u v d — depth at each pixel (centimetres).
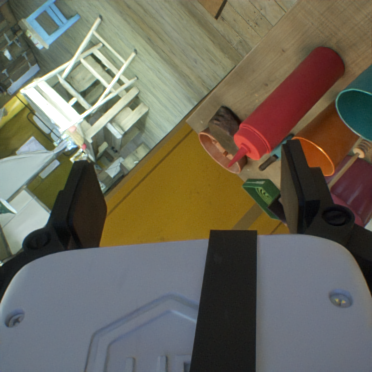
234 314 9.4
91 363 9.3
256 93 78.2
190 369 8.4
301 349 8.9
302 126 74.8
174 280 10.7
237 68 76.2
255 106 82.7
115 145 542.1
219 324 9.2
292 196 15.5
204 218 224.4
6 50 702.8
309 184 14.6
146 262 11.3
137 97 454.5
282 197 18.3
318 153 61.6
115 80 361.6
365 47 48.9
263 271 10.6
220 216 226.1
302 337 9.1
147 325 9.9
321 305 9.7
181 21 247.0
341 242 12.8
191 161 225.0
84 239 16.2
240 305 9.5
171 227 220.9
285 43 59.9
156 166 221.0
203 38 243.1
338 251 10.8
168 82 346.5
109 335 9.7
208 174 226.3
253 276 10.2
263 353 8.9
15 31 666.5
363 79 40.5
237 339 8.8
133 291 10.6
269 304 9.8
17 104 1112.6
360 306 9.6
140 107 454.4
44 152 935.3
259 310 9.7
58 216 15.1
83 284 11.0
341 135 55.2
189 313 9.9
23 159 928.9
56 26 484.7
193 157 225.3
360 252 13.1
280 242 11.2
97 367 9.1
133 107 510.6
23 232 930.1
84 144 462.7
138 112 453.7
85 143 464.3
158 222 219.8
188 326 9.7
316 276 10.3
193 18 233.6
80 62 424.7
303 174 15.1
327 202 15.0
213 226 225.1
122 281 10.9
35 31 369.9
